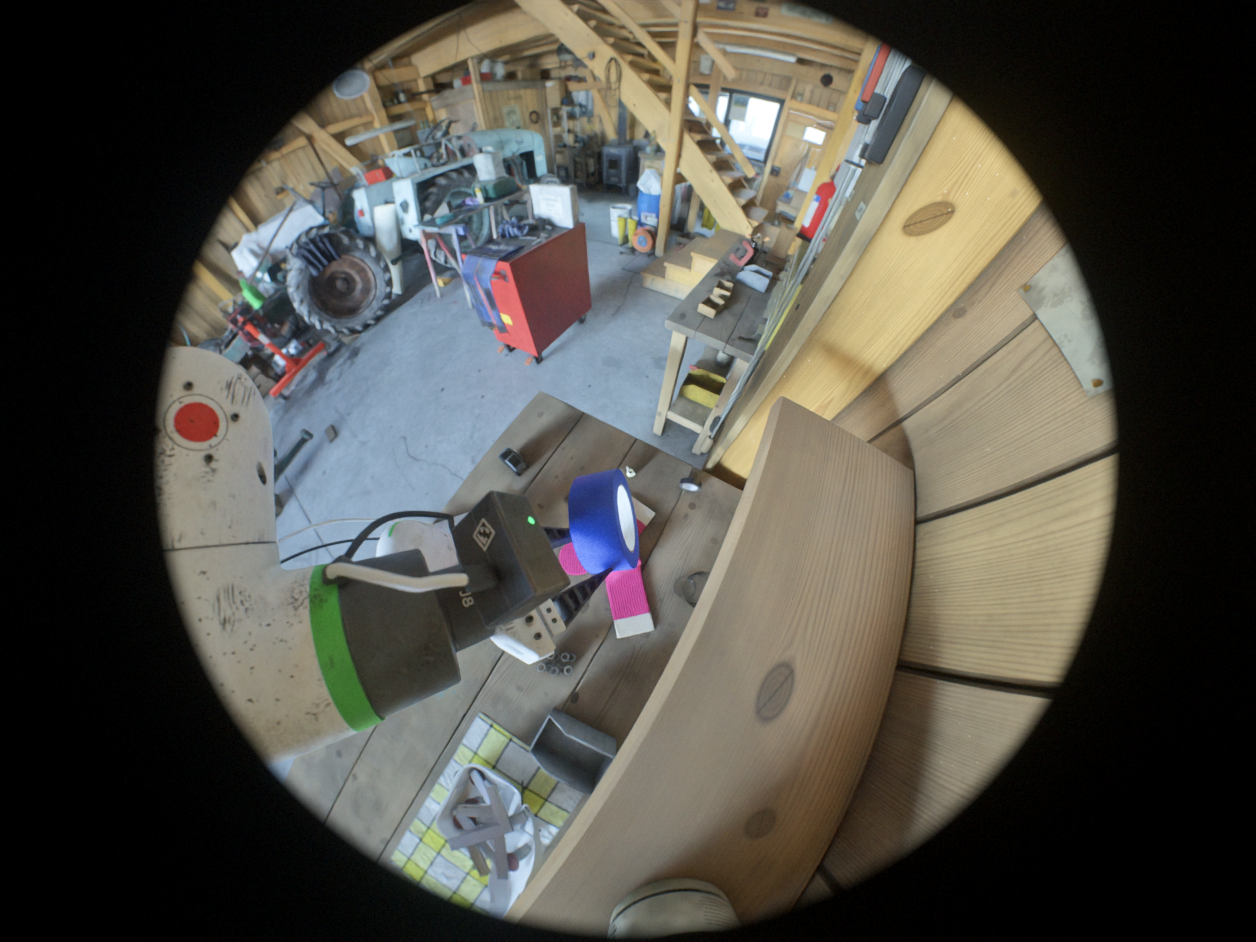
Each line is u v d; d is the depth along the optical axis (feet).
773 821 0.282
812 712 0.388
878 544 0.554
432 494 4.932
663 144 6.291
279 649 0.189
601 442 2.499
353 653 0.265
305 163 5.535
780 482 0.620
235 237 4.675
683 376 6.664
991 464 0.407
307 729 0.174
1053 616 0.173
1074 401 0.222
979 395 0.488
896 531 0.570
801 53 4.684
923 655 0.381
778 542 0.554
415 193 5.443
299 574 0.287
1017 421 0.356
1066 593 0.167
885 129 0.400
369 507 4.660
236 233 4.627
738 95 8.166
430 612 0.382
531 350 6.053
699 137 5.822
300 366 5.918
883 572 0.521
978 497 0.420
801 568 0.528
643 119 5.763
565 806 1.161
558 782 1.249
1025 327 0.356
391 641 0.314
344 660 0.249
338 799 0.827
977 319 0.525
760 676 0.428
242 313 3.706
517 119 10.110
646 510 2.213
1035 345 0.321
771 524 0.572
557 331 6.327
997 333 0.442
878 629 0.460
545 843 0.995
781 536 0.560
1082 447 0.198
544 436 2.497
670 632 1.811
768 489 0.611
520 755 1.319
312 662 0.214
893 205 0.543
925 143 0.325
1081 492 0.187
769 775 0.332
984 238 0.425
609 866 0.241
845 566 0.530
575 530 0.822
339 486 4.788
